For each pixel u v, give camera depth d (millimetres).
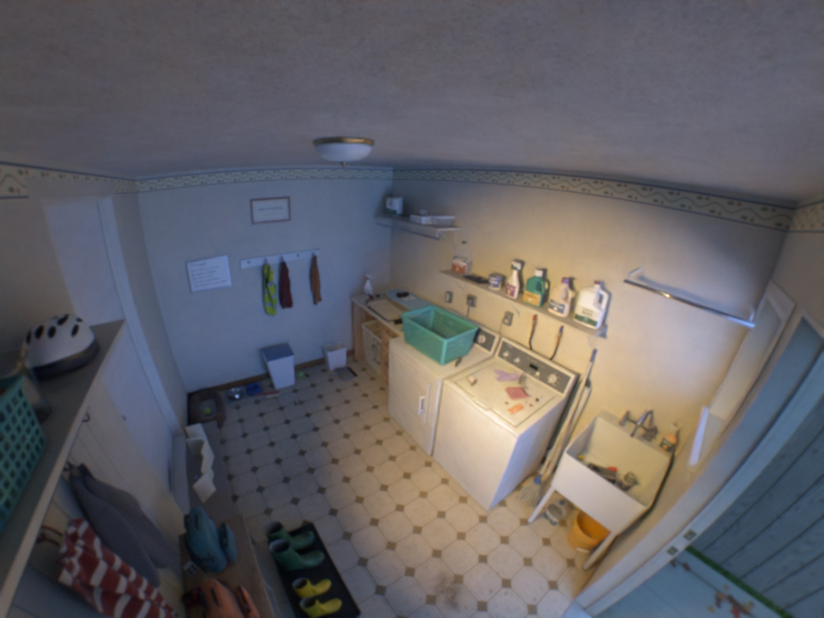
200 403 2845
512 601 1338
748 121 328
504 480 1836
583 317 1744
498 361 2368
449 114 750
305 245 3198
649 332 1523
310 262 3300
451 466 2244
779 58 172
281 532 1481
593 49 279
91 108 410
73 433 405
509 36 292
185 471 1868
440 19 272
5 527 221
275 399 3119
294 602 1310
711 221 1125
